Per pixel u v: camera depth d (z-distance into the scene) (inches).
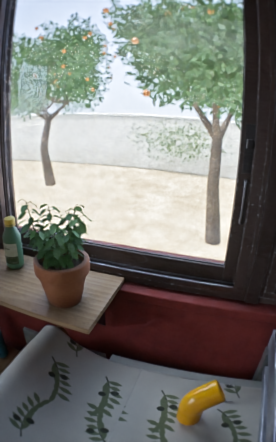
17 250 34.56
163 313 33.85
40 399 25.64
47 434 22.47
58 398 26.66
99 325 37.59
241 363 33.19
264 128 25.29
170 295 33.09
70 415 25.27
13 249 34.17
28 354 29.11
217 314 31.22
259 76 23.68
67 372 29.93
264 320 29.74
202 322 32.71
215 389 23.47
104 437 23.28
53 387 27.56
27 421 22.85
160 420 25.35
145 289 34.11
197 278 34.91
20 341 44.94
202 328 33.00
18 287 31.85
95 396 28.14
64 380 28.89
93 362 32.46
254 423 23.97
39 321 41.22
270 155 25.99
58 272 26.52
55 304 28.95
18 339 44.92
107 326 37.22
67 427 23.86
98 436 23.34
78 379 29.68
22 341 44.73
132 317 35.43
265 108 24.60
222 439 22.61
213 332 32.75
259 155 26.32
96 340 38.83
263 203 27.73
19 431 21.51
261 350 31.69
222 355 33.56
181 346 34.84
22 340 44.62
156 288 34.34
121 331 36.81
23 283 32.67
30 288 31.88
